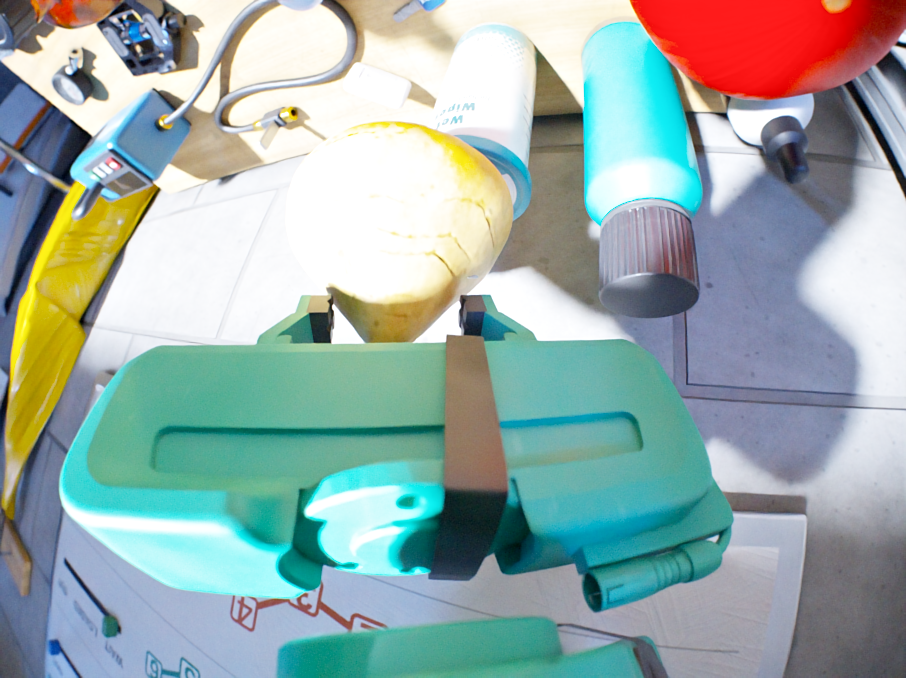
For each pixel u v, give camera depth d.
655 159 0.166
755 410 0.199
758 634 0.141
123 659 0.258
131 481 0.071
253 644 0.230
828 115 0.244
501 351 0.129
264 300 0.380
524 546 0.099
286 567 0.080
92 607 0.297
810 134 0.246
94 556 0.322
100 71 0.310
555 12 0.234
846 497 0.158
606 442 0.104
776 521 0.162
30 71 0.289
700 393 0.216
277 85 0.332
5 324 0.917
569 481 0.090
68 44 0.264
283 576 0.080
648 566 0.082
